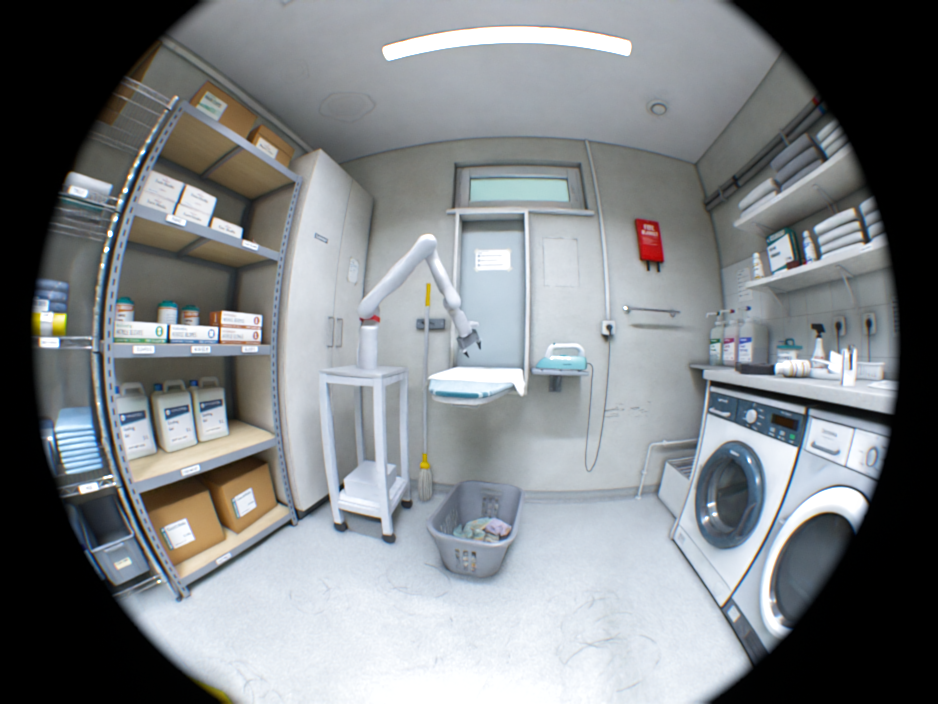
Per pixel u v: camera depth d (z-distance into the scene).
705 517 0.700
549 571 0.919
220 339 0.831
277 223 1.156
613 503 1.444
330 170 1.260
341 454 1.545
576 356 1.450
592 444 1.548
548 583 0.839
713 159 1.112
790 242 0.546
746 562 0.346
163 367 0.738
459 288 1.689
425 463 1.628
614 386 1.531
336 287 1.502
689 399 1.422
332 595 0.679
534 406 1.619
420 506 1.525
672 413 1.446
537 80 1.055
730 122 0.743
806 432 0.304
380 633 0.539
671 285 1.457
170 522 0.420
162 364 0.732
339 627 0.519
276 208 1.165
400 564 0.968
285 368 1.122
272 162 0.881
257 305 1.166
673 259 1.450
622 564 0.860
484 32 0.694
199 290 0.952
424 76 1.064
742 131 0.676
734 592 0.319
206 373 1.022
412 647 0.496
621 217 1.519
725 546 0.486
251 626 0.345
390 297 1.788
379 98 1.219
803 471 0.269
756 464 0.504
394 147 1.793
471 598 0.778
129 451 0.373
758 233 0.824
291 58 0.679
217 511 0.745
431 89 1.183
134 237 0.448
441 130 1.612
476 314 1.677
